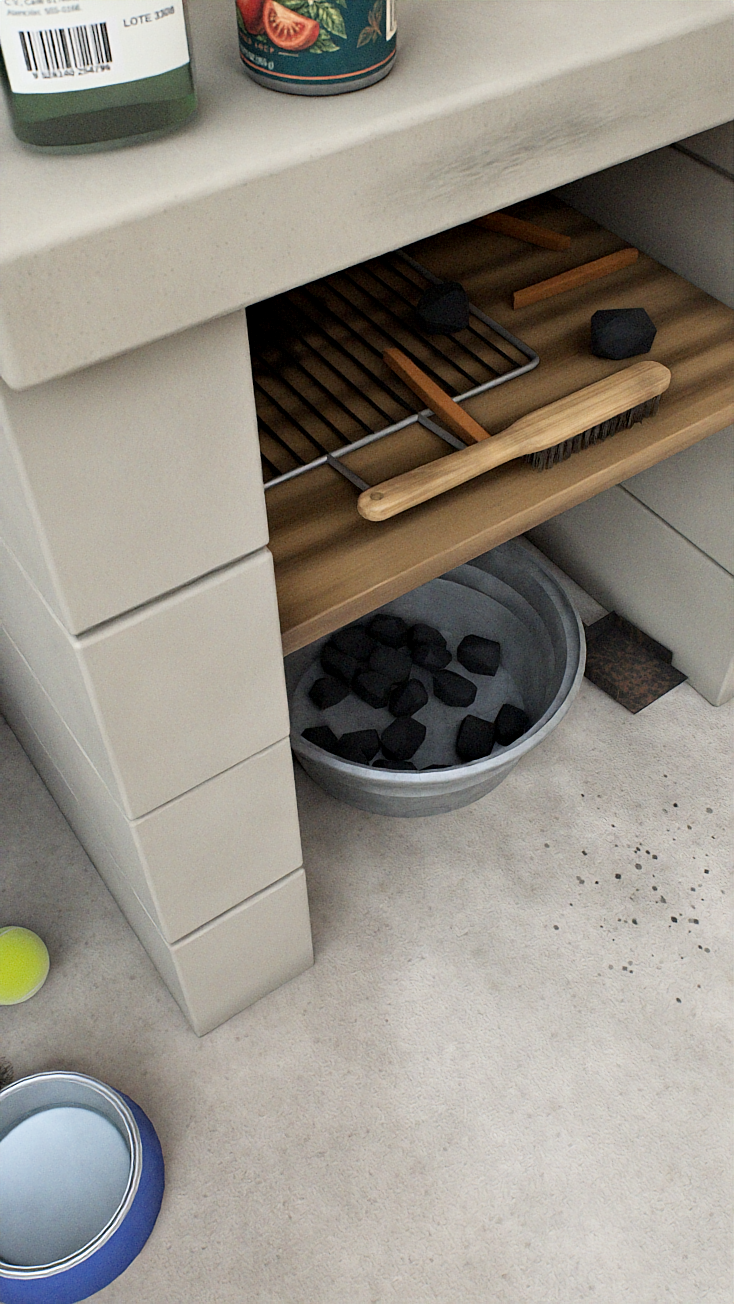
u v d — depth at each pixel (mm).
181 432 542
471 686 1209
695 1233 892
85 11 403
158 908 813
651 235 987
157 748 687
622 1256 882
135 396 513
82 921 1066
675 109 549
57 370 443
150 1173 891
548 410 806
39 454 503
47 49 408
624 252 982
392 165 473
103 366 493
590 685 1240
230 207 441
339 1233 894
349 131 455
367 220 484
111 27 410
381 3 456
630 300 955
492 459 776
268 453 833
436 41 507
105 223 416
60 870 1100
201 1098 961
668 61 527
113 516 551
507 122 494
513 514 790
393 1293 867
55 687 731
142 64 423
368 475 817
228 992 962
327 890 1084
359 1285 870
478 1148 933
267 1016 1006
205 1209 905
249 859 842
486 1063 978
